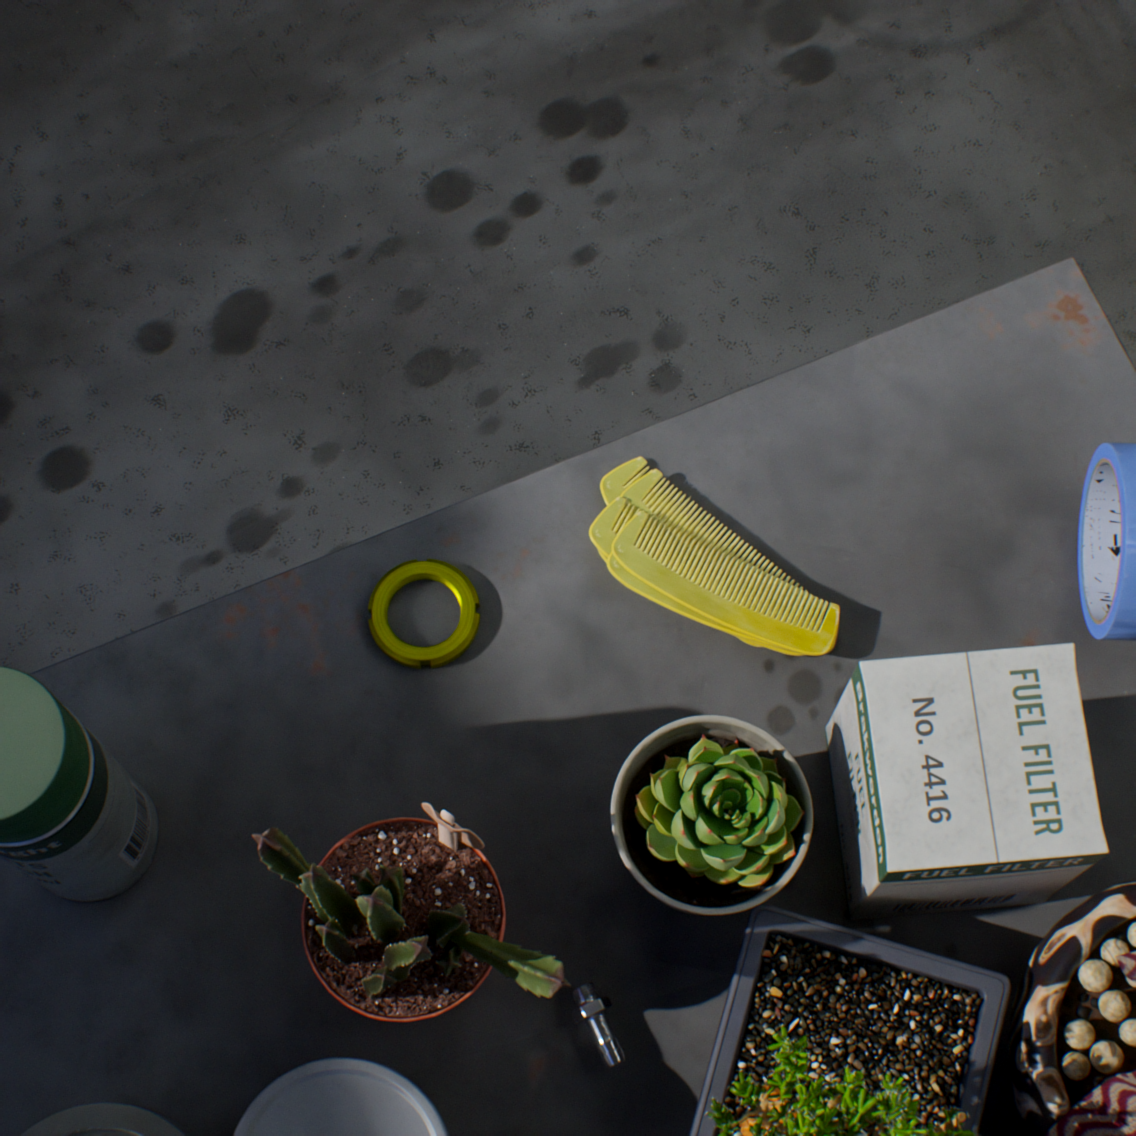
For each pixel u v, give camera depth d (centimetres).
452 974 93.0
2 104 210.6
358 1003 92.8
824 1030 95.3
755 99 210.1
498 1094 99.9
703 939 102.0
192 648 106.5
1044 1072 94.2
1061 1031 95.6
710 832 93.8
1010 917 102.2
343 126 209.5
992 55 211.4
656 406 200.4
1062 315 111.6
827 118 209.4
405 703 105.6
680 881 97.4
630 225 206.1
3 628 194.3
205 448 199.4
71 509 197.7
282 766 104.7
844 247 205.2
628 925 102.2
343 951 90.5
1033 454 109.3
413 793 104.2
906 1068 94.6
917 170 207.6
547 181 207.6
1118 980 96.3
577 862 103.1
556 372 201.5
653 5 213.4
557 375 201.4
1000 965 101.5
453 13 213.3
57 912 102.6
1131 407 110.0
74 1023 101.0
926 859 90.0
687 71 211.1
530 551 107.9
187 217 206.7
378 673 106.1
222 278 204.7
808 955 96.0
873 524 108.2
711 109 209.8
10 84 211.0
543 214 206.5
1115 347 111.0
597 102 209.9
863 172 207.6
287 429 200.0
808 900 102.5
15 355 202.4
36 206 207.2
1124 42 211.7
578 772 104.5
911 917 102.2
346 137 209.2
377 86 210.9
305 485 198.3
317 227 206.3
